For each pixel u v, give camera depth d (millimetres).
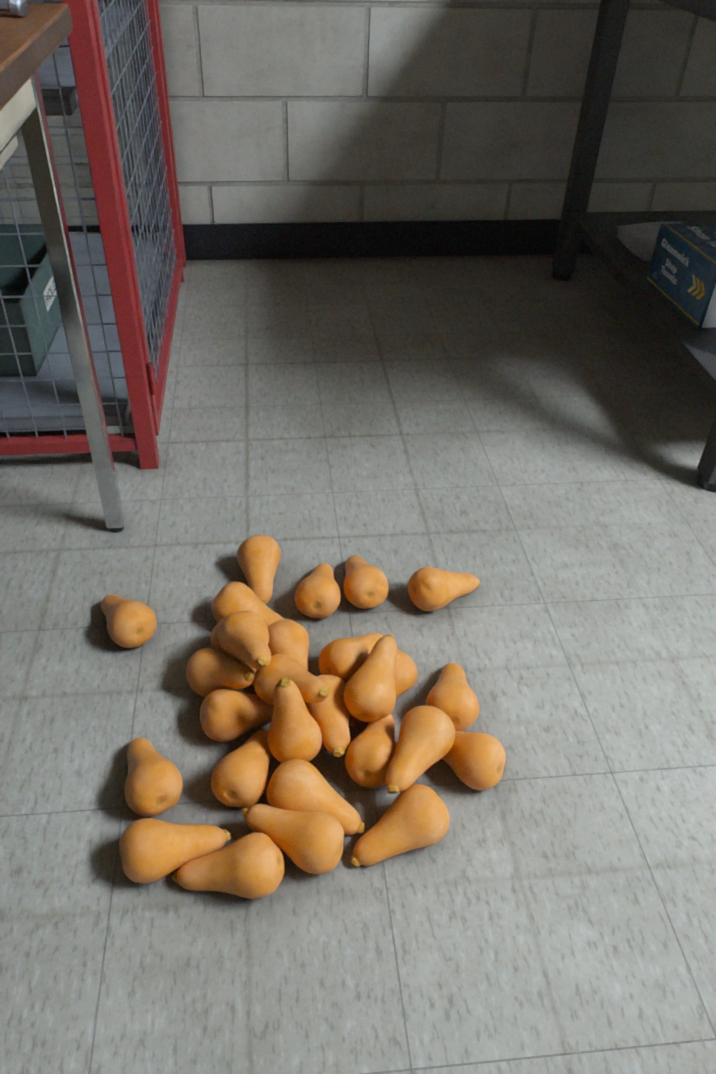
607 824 992
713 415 1717
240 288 2156
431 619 1249
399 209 2262
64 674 1153
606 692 1147
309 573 1322
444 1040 810
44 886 920
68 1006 826
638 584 1317
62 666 1164
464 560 1353
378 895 920
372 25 1975
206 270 2241
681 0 1512
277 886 899
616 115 2158
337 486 1501
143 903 907
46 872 932
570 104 2130
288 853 918
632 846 971
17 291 1873
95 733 1078
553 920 902
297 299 2111
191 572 1318
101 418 1246
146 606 1183
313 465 1551
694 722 1111
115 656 1180
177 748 1063
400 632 1227
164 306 1895
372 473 1535
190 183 2169
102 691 1131
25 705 1110
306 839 902
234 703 1044
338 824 924
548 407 1728
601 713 1119
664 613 1268
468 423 1674
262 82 2031
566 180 2256
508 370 1847
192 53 1977
